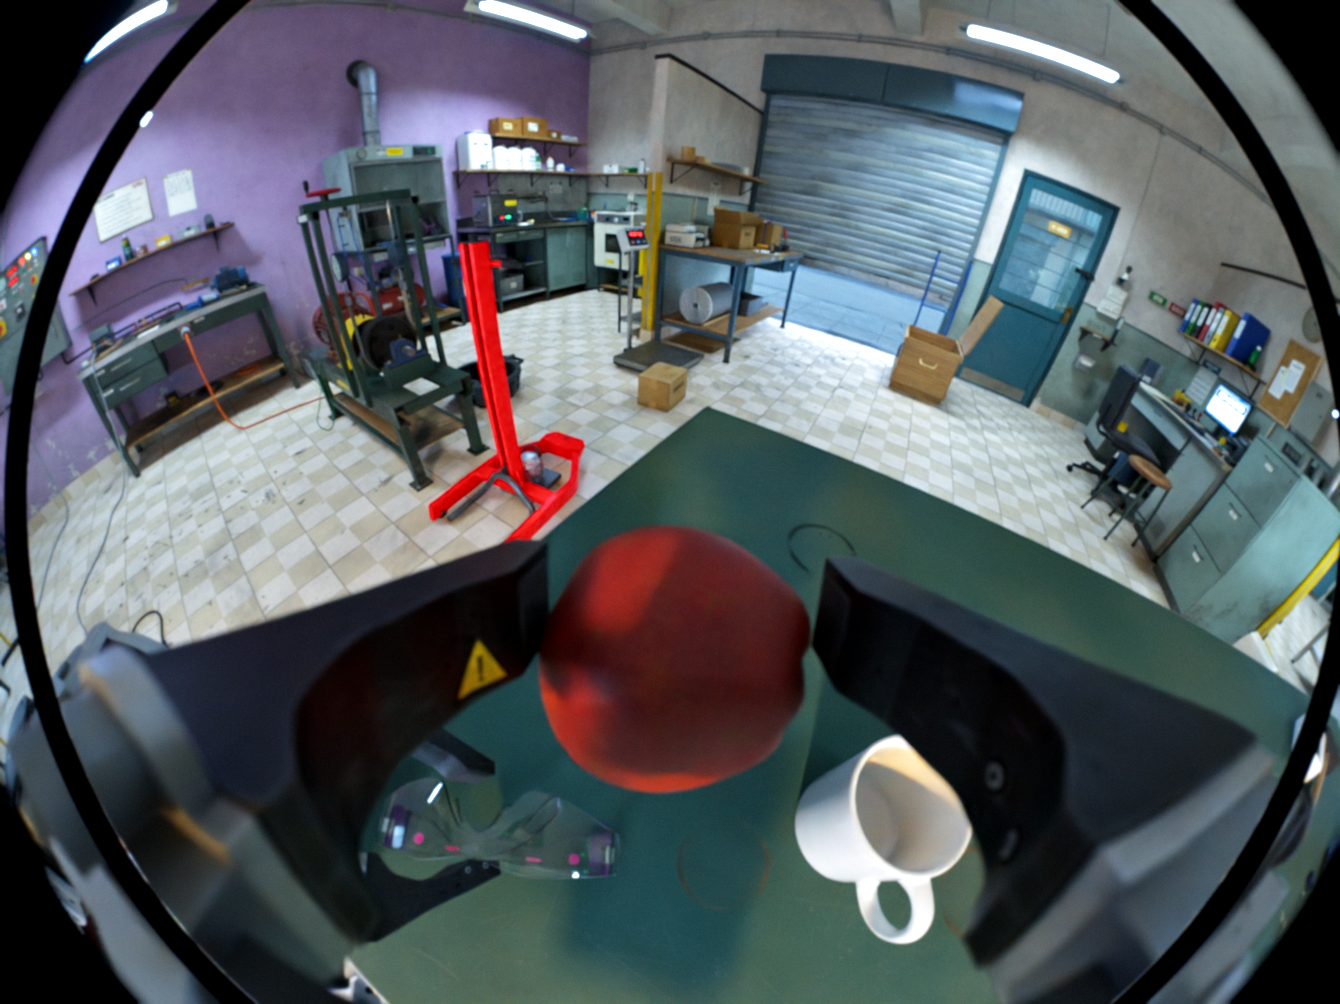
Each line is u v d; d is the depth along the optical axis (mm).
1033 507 1959
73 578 774
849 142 2819
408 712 53
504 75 2758
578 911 180
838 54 2425
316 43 1349
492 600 71
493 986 136
